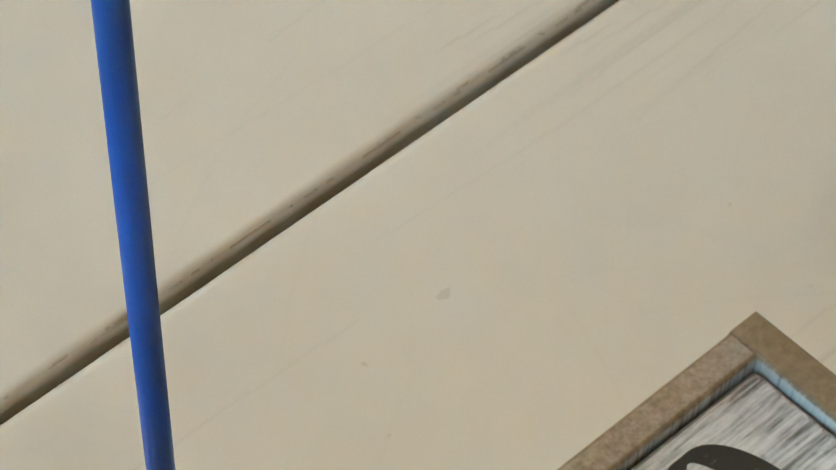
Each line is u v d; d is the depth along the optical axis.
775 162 0.570
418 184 0.571
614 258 0.554
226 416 0.531
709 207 0.562
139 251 0.328
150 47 0.603
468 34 0.600
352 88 0.591
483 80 0.594
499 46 0.597
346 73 0.594
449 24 0.603
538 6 0.605
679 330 0.540
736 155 0.571
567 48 0.596
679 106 0.582
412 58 0.596
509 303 0.547
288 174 0.575
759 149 0.572
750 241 0.555
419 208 0.566
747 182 0.566
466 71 0.593
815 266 0.550
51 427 0.532
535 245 0.557
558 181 0.569
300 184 0.572
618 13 0.602
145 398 0.359
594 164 0.572
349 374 0.537
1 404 0.538
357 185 0.572
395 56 0.597
